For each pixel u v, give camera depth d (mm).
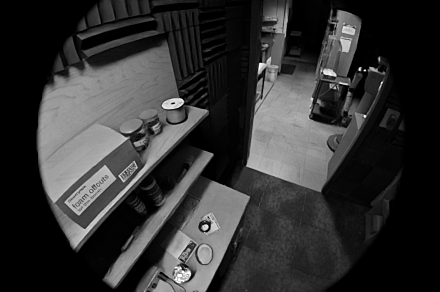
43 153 371
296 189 2037
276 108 3517
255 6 1119
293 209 1843
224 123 1458
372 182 1495
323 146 2588
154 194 657
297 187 2058
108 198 410
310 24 7989
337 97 3310
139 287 658
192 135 1029
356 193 1699
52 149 397
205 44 897
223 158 1730
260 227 1717
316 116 3234
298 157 2444
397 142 1147
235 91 1484
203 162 905
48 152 387
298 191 2014
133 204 610
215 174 1607
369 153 1348
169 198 749
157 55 654
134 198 604
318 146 2594
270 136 2836
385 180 1419
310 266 1381
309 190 2012
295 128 2971
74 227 358
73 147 407
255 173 2261
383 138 1212
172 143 591
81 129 469
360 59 6628
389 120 1080
